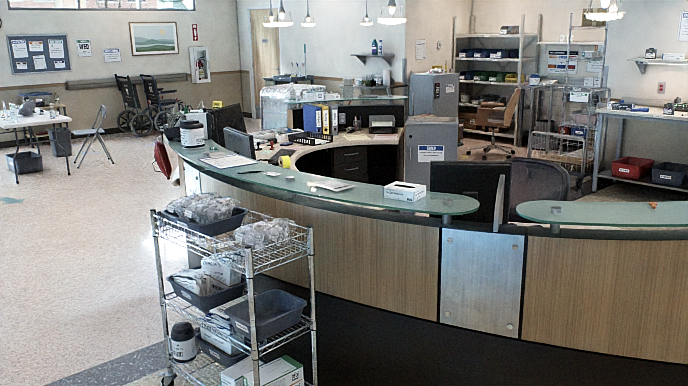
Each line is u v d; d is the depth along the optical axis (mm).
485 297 2412
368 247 2583
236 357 2815
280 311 2706
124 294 4135
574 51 8479
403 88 8904
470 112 9593
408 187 2563
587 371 2399
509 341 2436
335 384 2889
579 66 8476
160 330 3632
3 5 9093
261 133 5824
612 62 6550
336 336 2812
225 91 11950
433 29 9082
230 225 2698
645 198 6166
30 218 5854
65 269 4587
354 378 2810
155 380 3115
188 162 3647
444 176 2773
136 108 10151
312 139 5221
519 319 2400
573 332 2358
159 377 3142
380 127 6111
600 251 2256
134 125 10180
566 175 3158
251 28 11563
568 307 2335
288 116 5974
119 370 3212
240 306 2597
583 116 7112
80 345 3475
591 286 2297
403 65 8817
